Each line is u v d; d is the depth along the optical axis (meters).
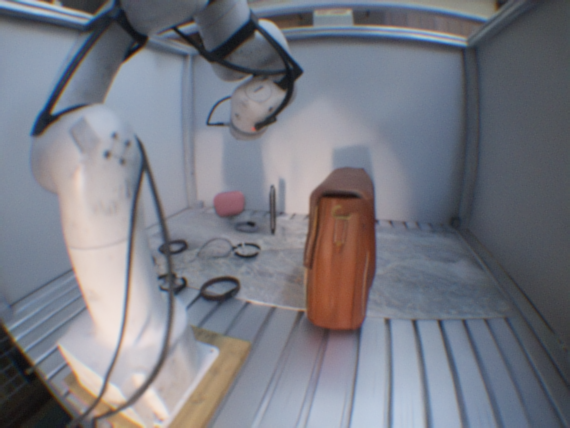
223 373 0.254
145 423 0.160
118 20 0.188
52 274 0.410
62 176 0.141
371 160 0.766
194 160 0.919
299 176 0.840
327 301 0.320
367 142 0.753
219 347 0.295
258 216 0.851
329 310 0.323
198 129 0.885
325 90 0.740
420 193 0.751
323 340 0.345
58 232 0.431
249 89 0.382
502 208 0.489
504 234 0.472
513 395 0.174
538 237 0.334
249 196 0.905
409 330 0.331
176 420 0.183
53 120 0.173
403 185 0.759
